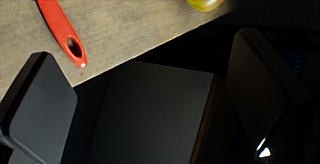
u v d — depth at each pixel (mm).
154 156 996
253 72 60
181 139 927
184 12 352
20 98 52
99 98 1304
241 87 71
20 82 56
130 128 1133
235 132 1790
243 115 72
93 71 221
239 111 75
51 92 68
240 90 72
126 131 1147
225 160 1894
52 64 71
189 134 908
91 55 215
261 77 55
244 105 70
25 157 52
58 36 173
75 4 186
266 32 1535
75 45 196
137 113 1126
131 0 245
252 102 63
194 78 955
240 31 70
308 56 1404
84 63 199
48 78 67
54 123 68
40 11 161
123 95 1227
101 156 1230
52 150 64
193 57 1842
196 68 1975
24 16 151
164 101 1032
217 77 907
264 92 54
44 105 63
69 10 183
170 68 1054
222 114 1093
